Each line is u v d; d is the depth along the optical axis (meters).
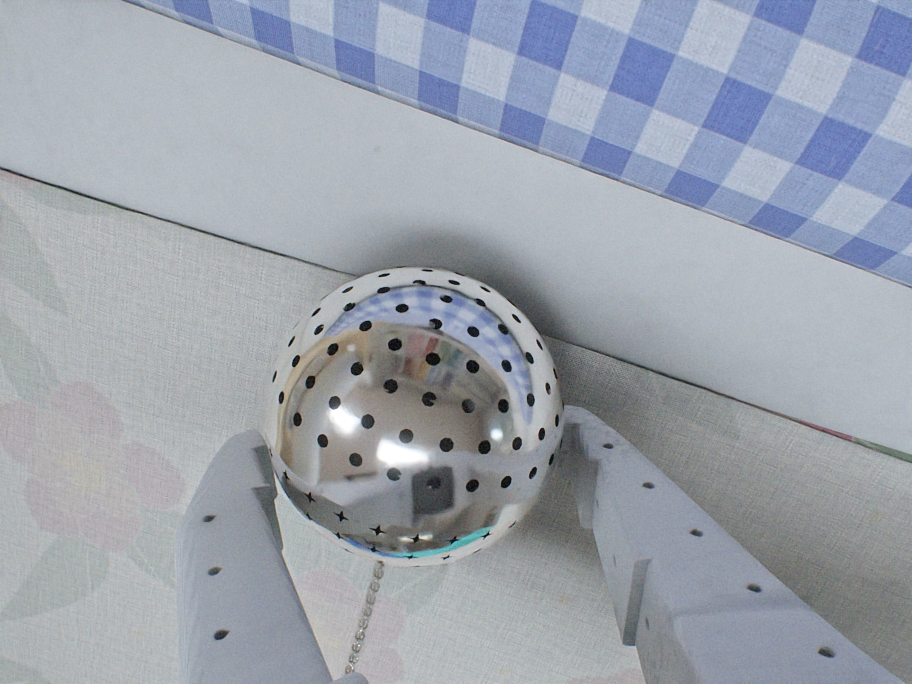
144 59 0.119
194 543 0.093
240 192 0.125
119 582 0.168
